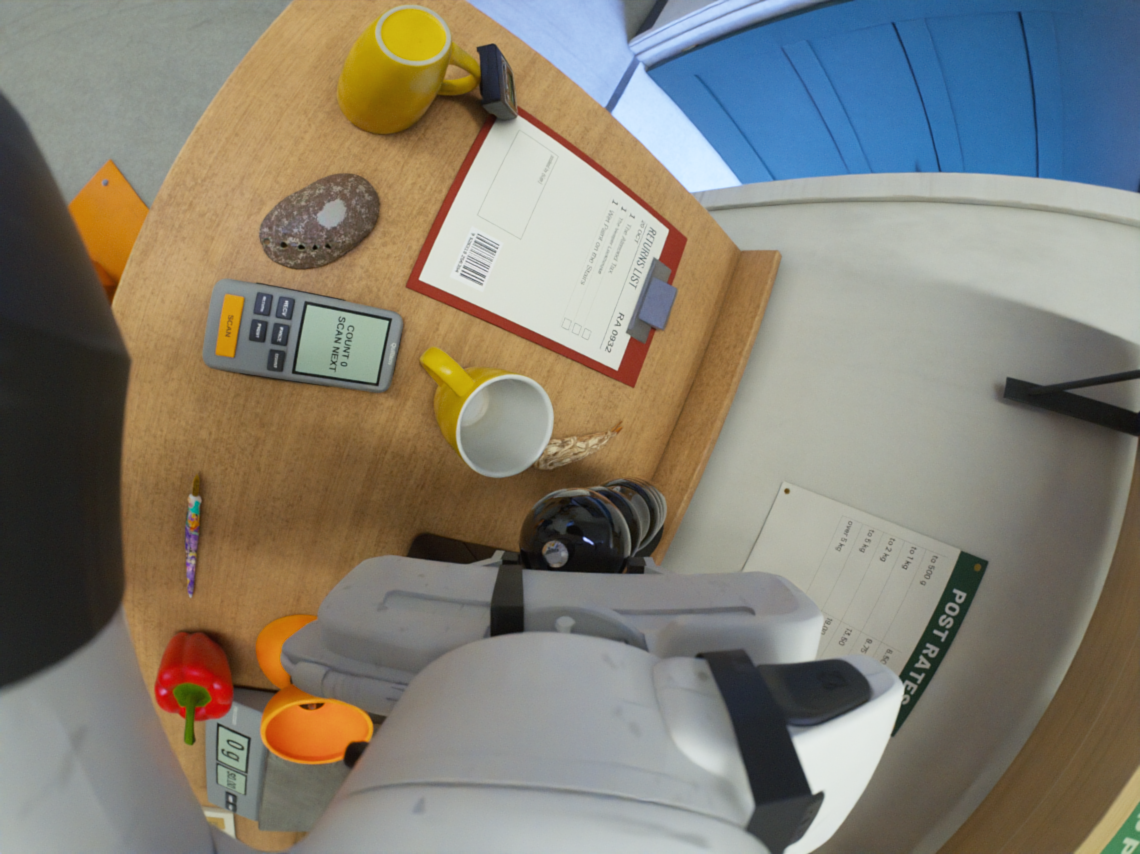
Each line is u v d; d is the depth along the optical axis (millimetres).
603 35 1310
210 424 291
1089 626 146
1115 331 192
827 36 887
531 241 421
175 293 252
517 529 502
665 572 201
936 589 306
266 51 231
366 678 108
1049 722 129
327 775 350
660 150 1602
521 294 429
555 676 69
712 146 1771
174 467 276
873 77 934
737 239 683
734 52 1152
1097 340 213
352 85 245
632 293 512
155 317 245
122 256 696
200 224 250
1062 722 110
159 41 548
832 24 823
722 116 1528
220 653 292
